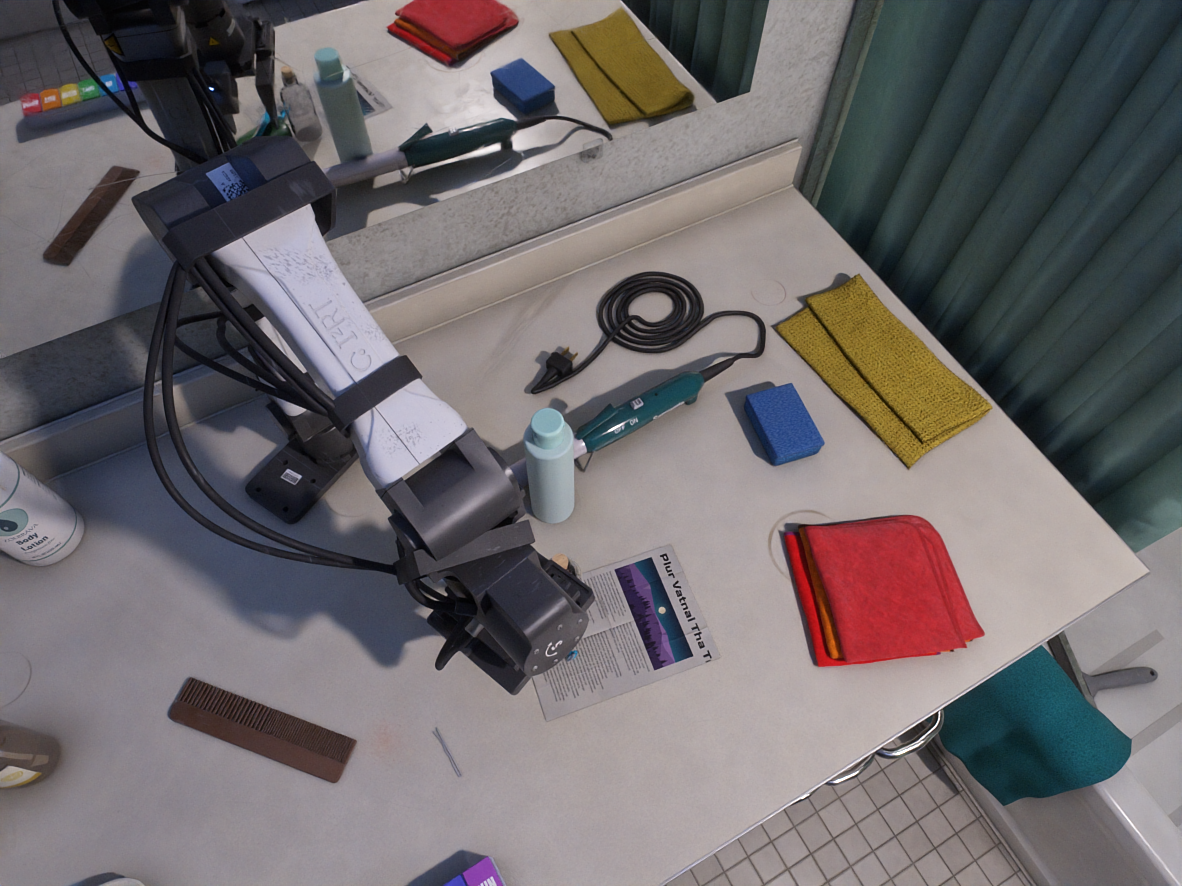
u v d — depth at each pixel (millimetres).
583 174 908
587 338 958
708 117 934
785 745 733
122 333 770
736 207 1069
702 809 705
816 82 979
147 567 804
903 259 1018
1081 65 703
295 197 458
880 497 861
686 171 991
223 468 861
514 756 723
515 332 960
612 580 807
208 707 735
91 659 757
